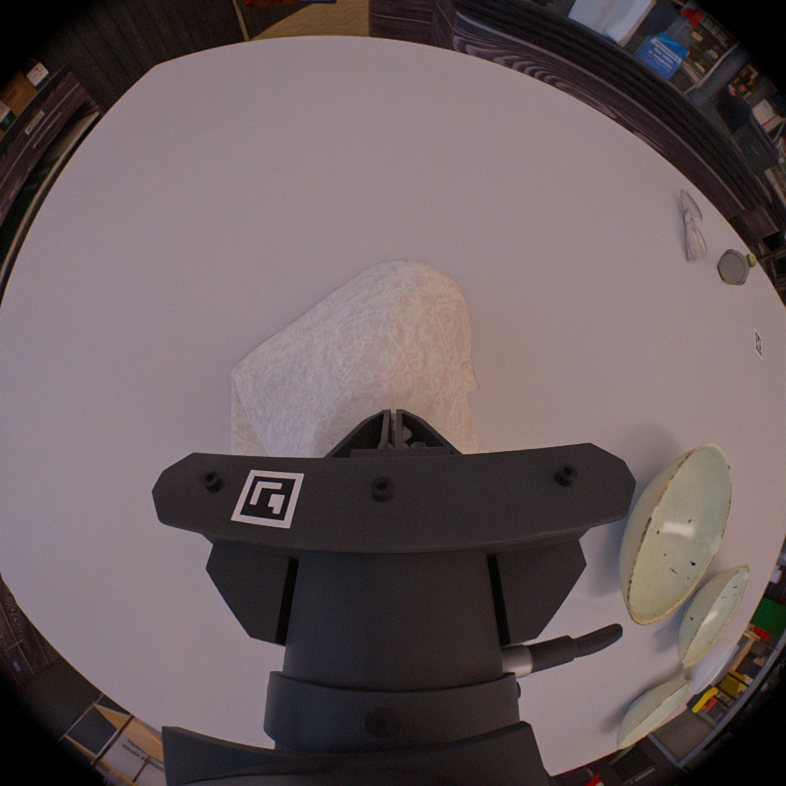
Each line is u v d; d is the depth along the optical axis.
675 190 0.235
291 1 0.674
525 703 0.178
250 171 0.203
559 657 0.051
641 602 0.153
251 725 0.161
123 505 0.178
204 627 0.173
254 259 0.198
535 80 0.235
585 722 0.175
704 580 0.197
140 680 0.155
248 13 0.812
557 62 0.278
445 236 0.205
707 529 0.157
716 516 0.153
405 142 0.211
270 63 0.218
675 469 0.142
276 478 0.057
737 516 0.206
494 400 0.198
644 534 0.136
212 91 0.211
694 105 0.174
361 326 0.135
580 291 0.208
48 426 0.175
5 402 0.169
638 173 0.229
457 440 0.150
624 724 0.141
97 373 0.184
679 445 0.205
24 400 0.174
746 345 0.225
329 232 0.201
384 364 0.131
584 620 0.189
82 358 0.184
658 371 0.208
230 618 0.176
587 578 0.192
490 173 0.213
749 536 0.207
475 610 0.052
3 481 0.159
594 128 0.231
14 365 0.174
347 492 0.054
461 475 0.056
